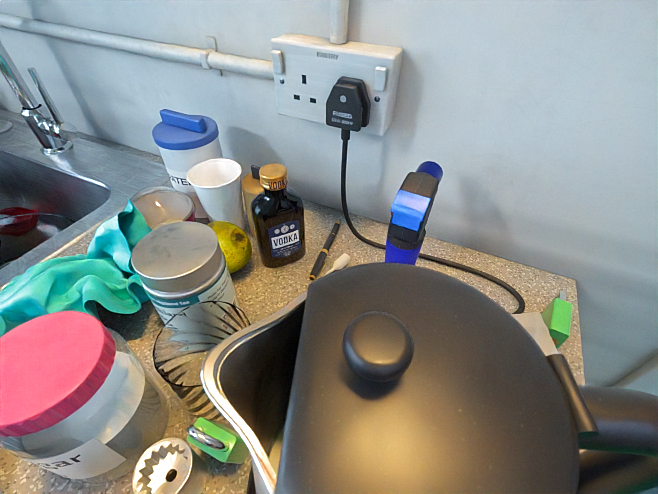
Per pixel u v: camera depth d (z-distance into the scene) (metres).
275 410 0.228
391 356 0.107
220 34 0.445
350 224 0.474
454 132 0.396
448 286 0.155
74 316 0.244
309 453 0.106
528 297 0.426
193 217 0.453
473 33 0.330
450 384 0.119
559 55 0.313
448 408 0.113
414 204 0.327
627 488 0.167
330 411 0.114
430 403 0.114
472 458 0.104
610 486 0.174
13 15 0.575
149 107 0.592
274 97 0.470
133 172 0.614
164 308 0.313
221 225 0.405
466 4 0.318
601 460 0.174
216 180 0.484
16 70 0.572
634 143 0.332
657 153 0.329
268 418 0.215
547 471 0.104
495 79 0.346
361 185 0.503
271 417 0.224
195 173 0.455
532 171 0.387
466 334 0.134
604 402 0.133
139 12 0.477
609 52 0.298
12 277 0.432
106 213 0.527
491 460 0.104
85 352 0.224
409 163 0.446
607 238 0.400
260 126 0.513
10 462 0.292
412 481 0.100
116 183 0.588
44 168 0.638
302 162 0.523
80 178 0.604
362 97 0.365
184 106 0.554
